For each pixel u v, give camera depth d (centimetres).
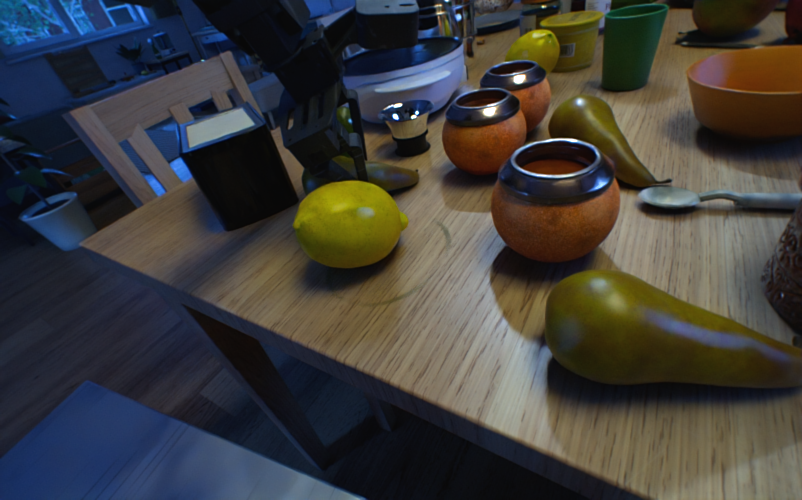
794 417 18.1
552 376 22.1
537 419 20.3
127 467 28.2
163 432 30.0
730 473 16.9
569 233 24.5
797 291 20.8
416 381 23.6
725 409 18.9
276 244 39.5
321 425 102.9
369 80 54.0
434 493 84.7
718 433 18.2
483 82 44.7
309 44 29.2
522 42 57.0
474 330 25.8
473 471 86.6
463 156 38.5
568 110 38.2
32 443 31.7
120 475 27.8
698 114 38.4
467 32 72.7
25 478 29.2
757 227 28.0
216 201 41.1
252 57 478.7
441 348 25.2
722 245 27.3
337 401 107.7
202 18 533.6
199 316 55.9
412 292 29.8
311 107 30.8
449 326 26.5
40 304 179.9
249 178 41.3
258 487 25.2
